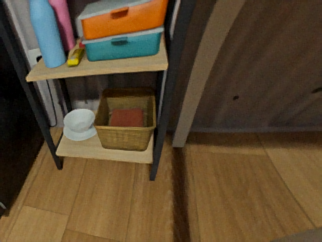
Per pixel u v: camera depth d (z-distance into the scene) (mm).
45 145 1097
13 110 816
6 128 786
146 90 783
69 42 613
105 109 824
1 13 464
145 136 625
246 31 542
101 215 730
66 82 920
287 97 621
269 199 574
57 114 1096
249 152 683
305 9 500
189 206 632
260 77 603
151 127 589
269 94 638
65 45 619
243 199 592
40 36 505
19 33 800
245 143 710
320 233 168
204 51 506
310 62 560
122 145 712
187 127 707
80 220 746
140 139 646
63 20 561
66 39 604
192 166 722
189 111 655
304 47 536
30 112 939
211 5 459
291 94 613
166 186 710
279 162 634
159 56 434
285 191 577
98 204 764
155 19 389
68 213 783
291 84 601
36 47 820
